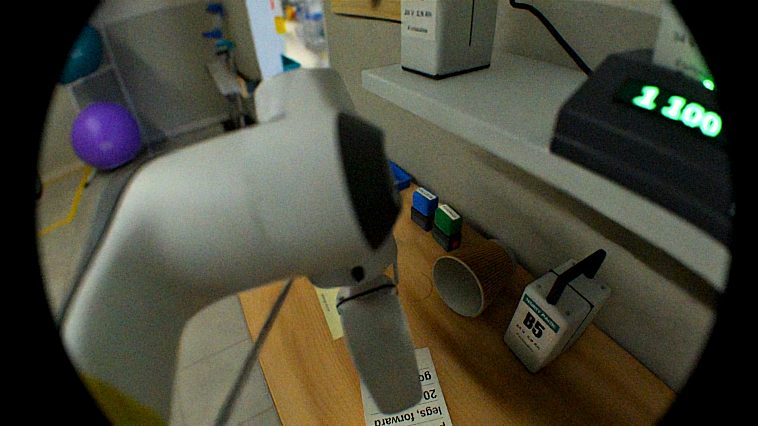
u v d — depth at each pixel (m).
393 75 0.343
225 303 1.415
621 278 0.399
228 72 2.507
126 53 2.433
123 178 0.153
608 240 0.400
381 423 0.357
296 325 0.473
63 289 1.454
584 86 0.173
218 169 0.145
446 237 0.565
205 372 1.148
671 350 0.354
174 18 2.516
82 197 2.202
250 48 2.031
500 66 0.366
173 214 0.142
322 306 0.497
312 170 0.141
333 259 0.162
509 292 0.506
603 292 0.340
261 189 0.141
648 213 0.151
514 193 0.522
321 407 0.377
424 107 0.288
